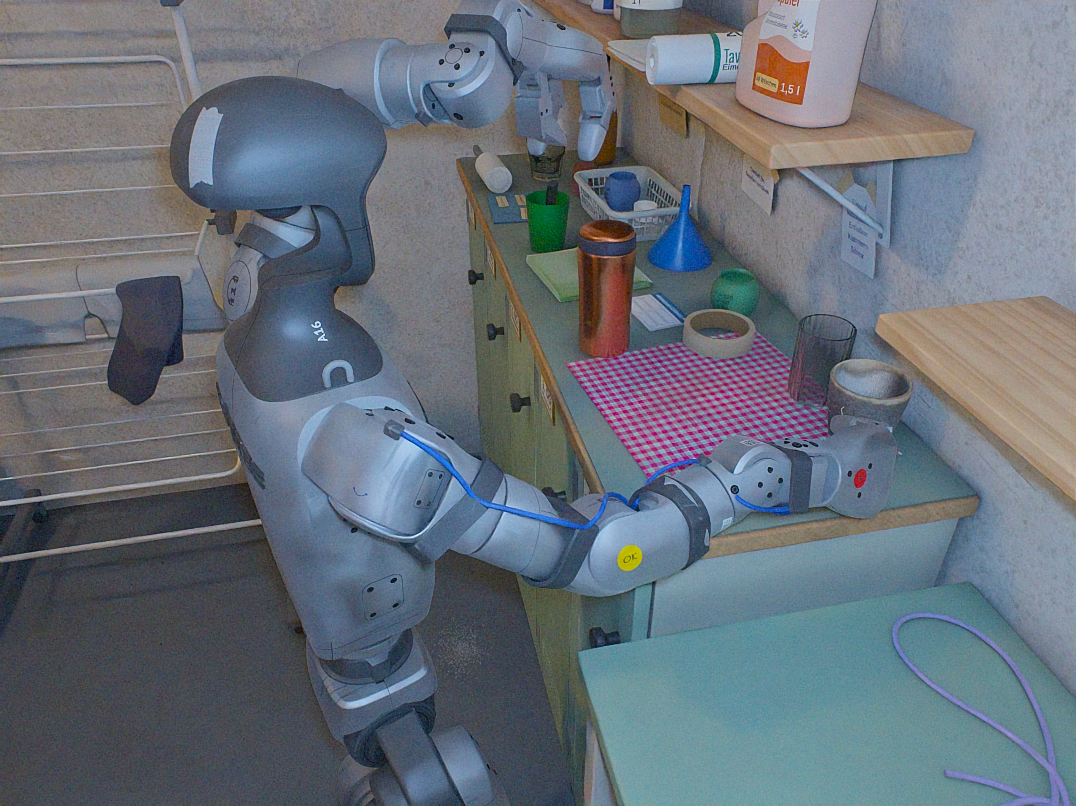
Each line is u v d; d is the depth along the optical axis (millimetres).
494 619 1851
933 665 807
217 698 1680
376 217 1929
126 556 2018
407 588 694
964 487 878
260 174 508
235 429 637
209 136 501
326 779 1534
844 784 704
